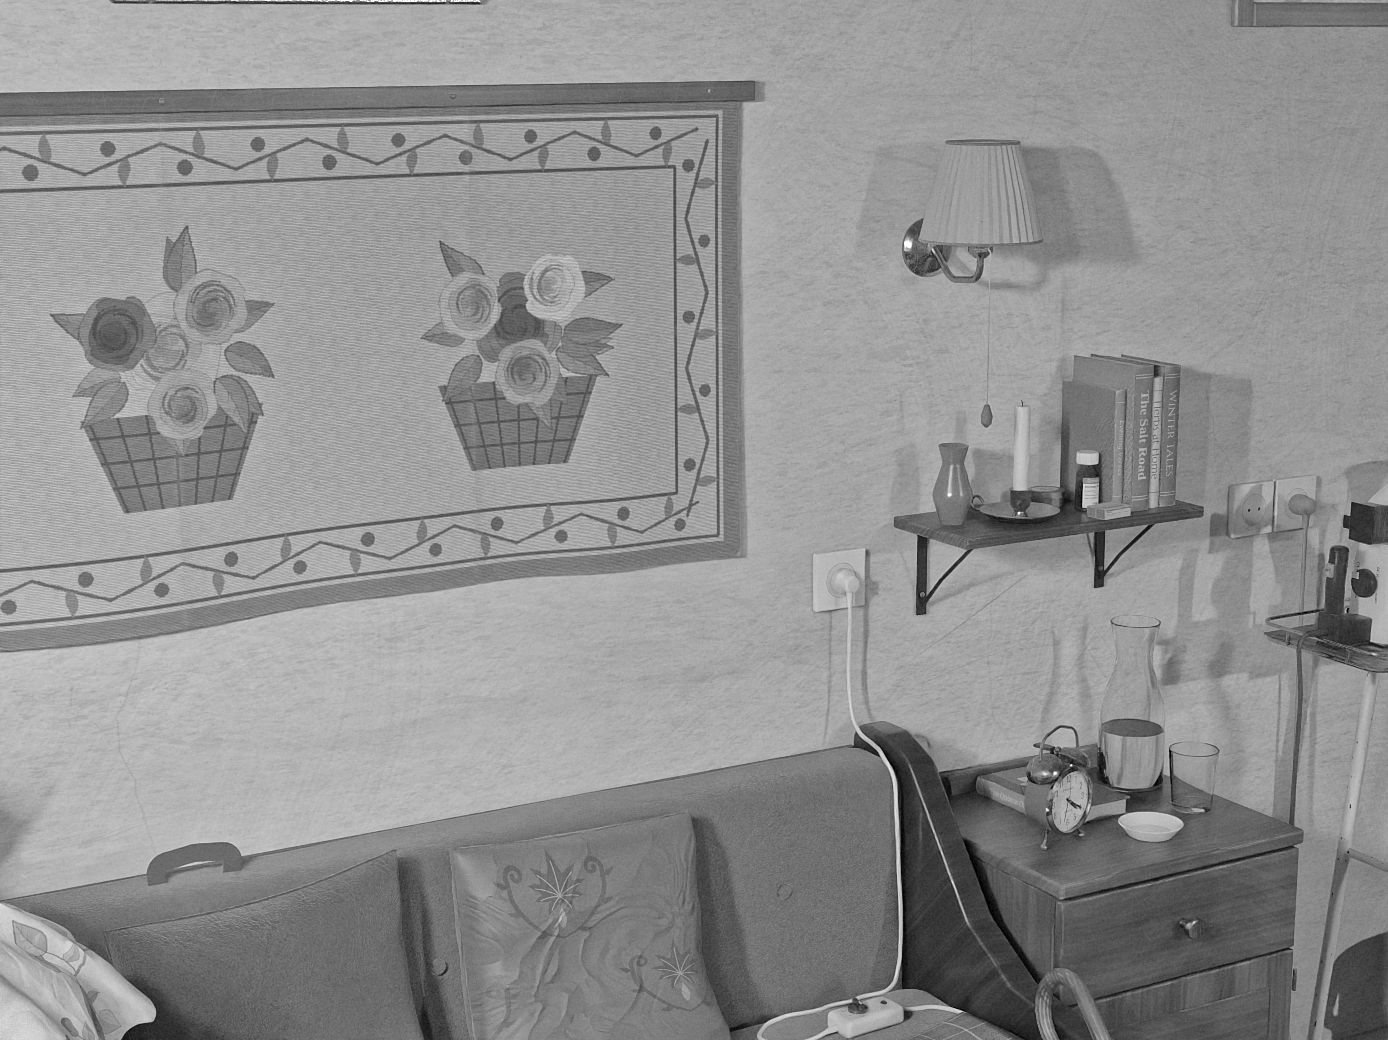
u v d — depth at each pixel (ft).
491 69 9.577
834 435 10.753
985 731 11.517
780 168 10.354
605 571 10.268
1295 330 12.088
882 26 10.492
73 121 8.726
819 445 10.720
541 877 9.445
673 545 10.375
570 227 9.852
